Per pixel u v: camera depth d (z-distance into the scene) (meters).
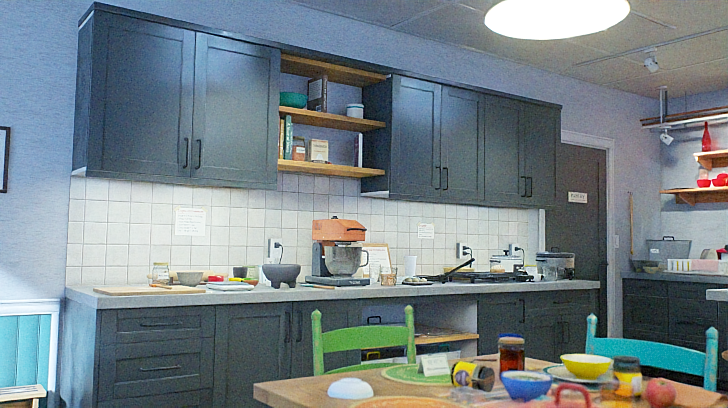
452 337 3.766
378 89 4.095
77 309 2.900
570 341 4.411
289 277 3.270
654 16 4.084
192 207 3.528
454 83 4.276
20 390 2.890
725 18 4.096
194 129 3.222
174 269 3.455
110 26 3.008
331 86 4.111
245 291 3.053
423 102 4.133
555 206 4.858
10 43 3.052
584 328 4.508
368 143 4.152
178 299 2.802
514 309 4.095
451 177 4.248
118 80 3.022
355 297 3.349
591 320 2.122
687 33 4.394
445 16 4.154
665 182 6.295
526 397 1.560
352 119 3.865
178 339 2.818
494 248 4.907
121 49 3.036
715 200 5.875
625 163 5.998
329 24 4.123
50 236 3.116
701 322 5.276
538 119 4.794
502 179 4.536
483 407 1.535
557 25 1.763
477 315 3.912
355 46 4.236
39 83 3.117
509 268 4.561
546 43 4.667
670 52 4.825
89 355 2.672
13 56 3.057
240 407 2.977
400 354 3.994
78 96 3.145
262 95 3.460
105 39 2.989
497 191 4.500
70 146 3.187
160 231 3.419
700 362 1.837
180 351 2.818
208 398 2.882
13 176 3.035
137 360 2.715
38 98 3.112
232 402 2.956
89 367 2.660
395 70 3.984
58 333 3.118
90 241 3.212
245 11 3.779
